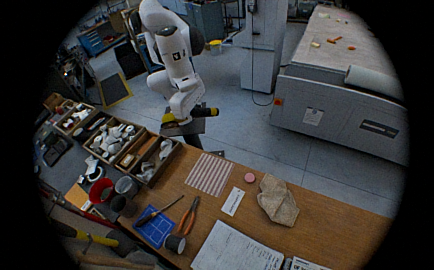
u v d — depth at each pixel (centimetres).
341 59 156.5
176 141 96.2
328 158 177.5
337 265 54.9
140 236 71.0
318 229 64.4
